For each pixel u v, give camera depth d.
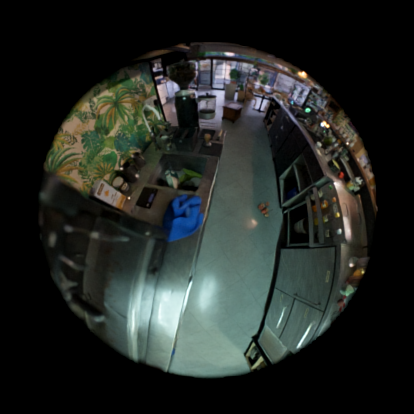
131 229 0.261
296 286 0.649
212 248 1.239
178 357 0.618
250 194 1.494
